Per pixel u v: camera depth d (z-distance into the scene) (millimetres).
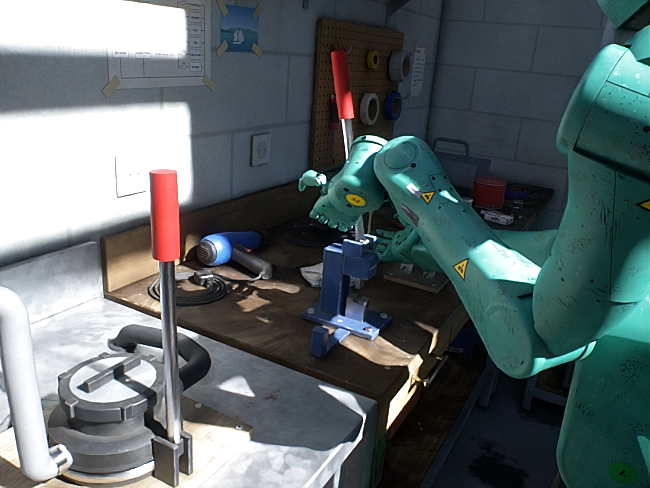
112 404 627
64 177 1028
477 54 2575
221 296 1179
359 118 2024
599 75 414
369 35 1947
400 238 1173
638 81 403
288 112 1644
